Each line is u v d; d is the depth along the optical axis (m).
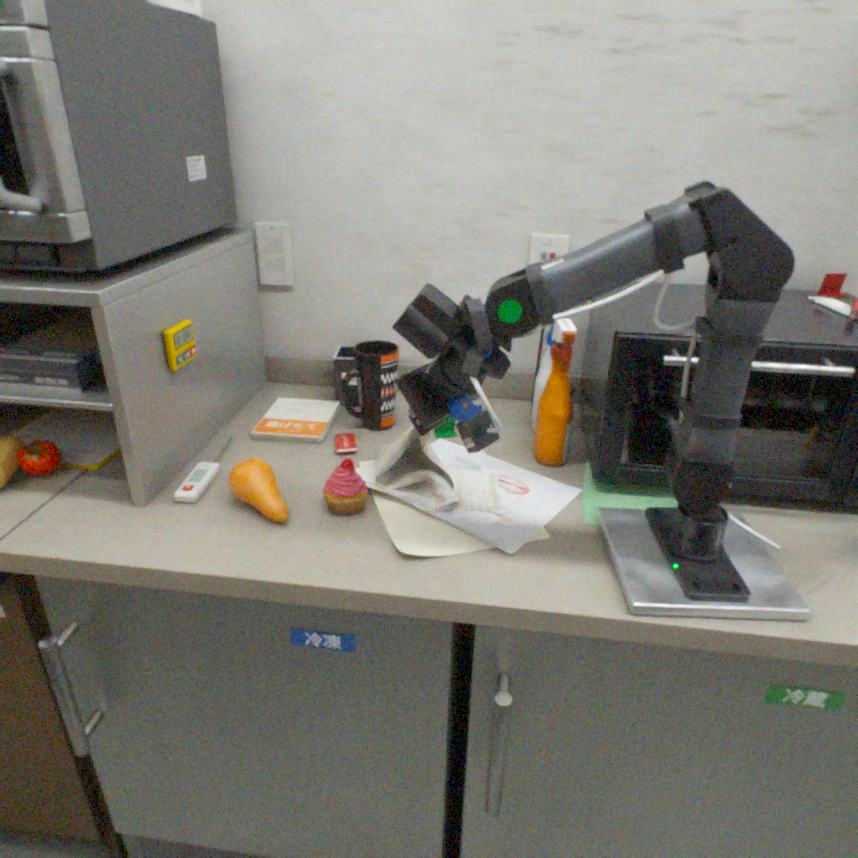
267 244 1.257
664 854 0.964
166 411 0.974
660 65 1.045
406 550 0.842
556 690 0.850
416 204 1.192
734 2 0.996
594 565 0.834
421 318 0.722
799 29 1.000
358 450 1.107
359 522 0.912
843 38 0.997
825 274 1.085
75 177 0.765
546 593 0.783
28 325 1.202
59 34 0.721
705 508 0.772
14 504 0.937
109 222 0.835
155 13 0.900
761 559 0.823
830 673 0.776
